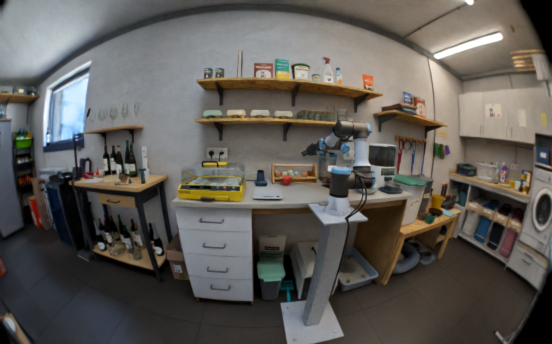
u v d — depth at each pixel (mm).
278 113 1233
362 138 702
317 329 791
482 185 972
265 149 1437
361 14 1142
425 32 973
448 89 1392
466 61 947
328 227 715
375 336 621
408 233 977
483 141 1143
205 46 1268
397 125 1449
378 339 588
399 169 1526
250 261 956
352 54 1323
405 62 1336
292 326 840
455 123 1476
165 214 1417
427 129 1430
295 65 1173
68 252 1014
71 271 804
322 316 896
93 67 1188
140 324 677
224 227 913
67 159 1336
